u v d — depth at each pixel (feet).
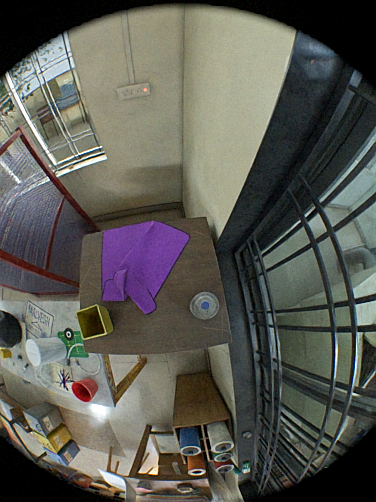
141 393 3.395
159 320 1.439
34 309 1.838
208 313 1.259
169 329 1.409
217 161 1.319
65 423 2.299
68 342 1.709
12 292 4.246
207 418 1.541
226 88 0.643
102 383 1.529
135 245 1.678
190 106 1.669
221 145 1.118
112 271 1.600
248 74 0.376
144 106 2.016
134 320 1.431
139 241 1.691
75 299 4.399
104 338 1.346
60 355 1.461
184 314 1.464
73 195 3.876
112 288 1.532
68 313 1.883
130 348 1.325
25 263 1.718
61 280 2.737
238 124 0.741
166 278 1.584
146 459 1.854
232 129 0.841
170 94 1.835
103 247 1.700
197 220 1.834
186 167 3.234
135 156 3.251
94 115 1.877
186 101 1.799
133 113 2.120
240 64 0.358
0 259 1.200
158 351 1.326
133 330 1.394
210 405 1.938
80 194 3.944
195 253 1.687
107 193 4.264
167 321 1.437
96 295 1.506
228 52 0.338
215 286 1.563
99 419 2.760
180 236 1.752
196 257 1.671
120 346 1.326
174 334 1.392
